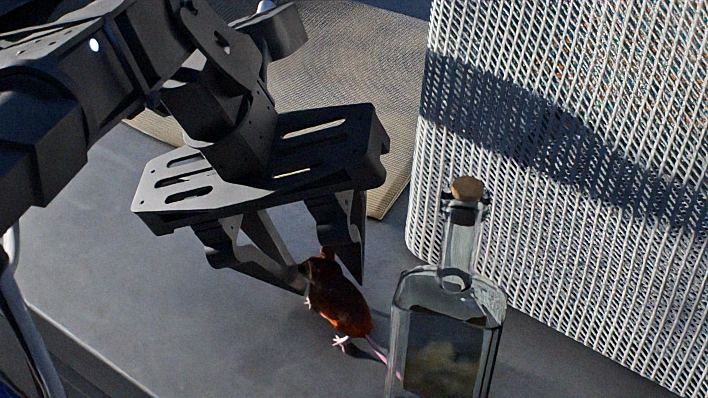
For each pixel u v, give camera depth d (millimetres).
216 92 451
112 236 613
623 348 552
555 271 532
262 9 556
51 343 574
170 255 601
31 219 623
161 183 522
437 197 558
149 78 393
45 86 331
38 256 597
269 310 567
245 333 553
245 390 521
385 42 797
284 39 519
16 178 300
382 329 558
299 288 569
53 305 565
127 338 547
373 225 629
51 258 596
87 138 343
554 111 459
